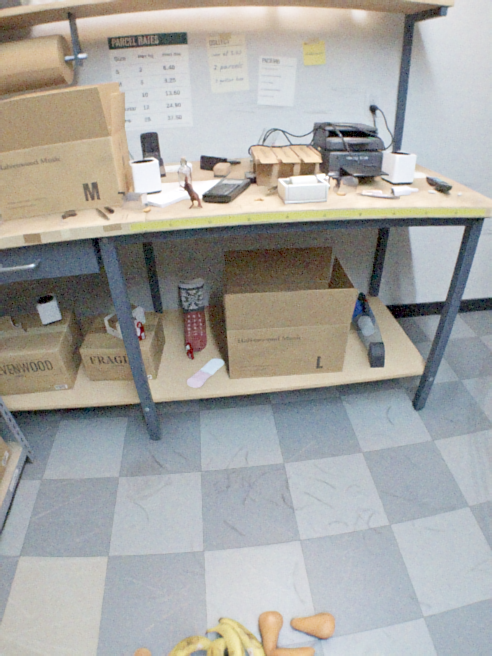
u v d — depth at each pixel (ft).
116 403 4.589
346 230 5.863
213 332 5.674
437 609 2.977
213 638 2.942
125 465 4.548
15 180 3.158
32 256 3.274
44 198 3.296
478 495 3.904
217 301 6.399
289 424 5.012
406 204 3.227
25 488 4.242
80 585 3.326
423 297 6.742
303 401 5.342
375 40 4.303
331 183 3.811
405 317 6.911
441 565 3.316
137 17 3.966
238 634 2.795
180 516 3.980
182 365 5.087
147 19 3.992
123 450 4.739
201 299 5.580
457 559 3.341
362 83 4.620
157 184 3.583
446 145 5.164
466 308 6.934
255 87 4.579
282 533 3.776
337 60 4.437
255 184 3.828
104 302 6.203
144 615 3.110
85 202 3.379
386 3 3.489
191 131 4.837
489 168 5.399
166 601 3.223
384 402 5.235
